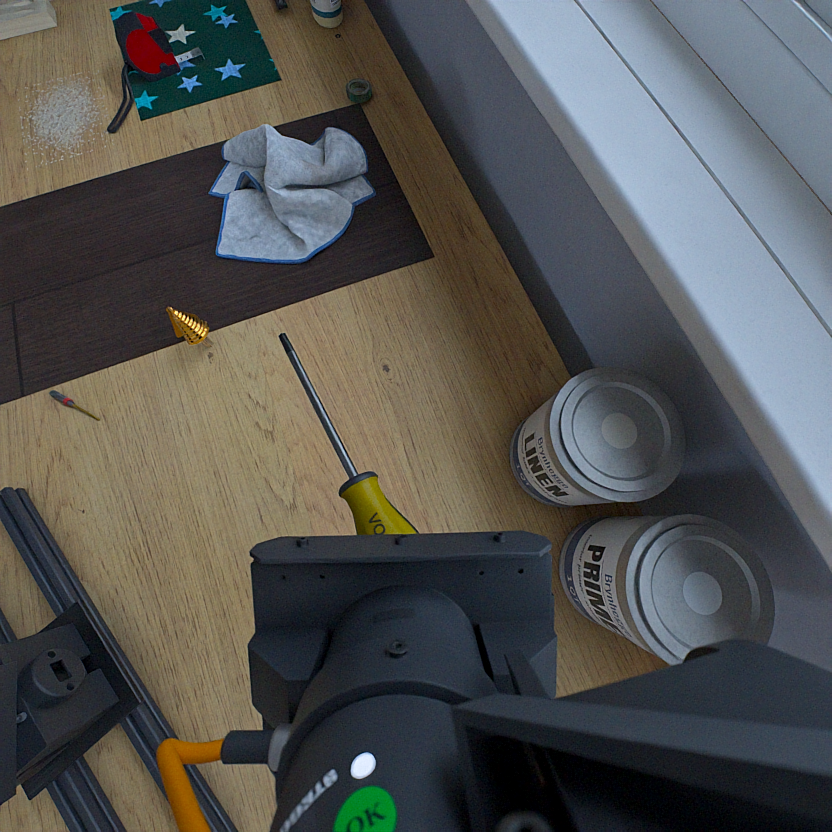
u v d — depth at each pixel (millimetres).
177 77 537
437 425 404
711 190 231
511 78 384
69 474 385
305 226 455
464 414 408
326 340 429
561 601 360
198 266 452
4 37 557
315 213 452
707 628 244
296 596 137
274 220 466
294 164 413
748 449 282
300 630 136
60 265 450
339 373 419
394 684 87
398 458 394
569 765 54
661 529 261
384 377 418
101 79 537
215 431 399
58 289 441
